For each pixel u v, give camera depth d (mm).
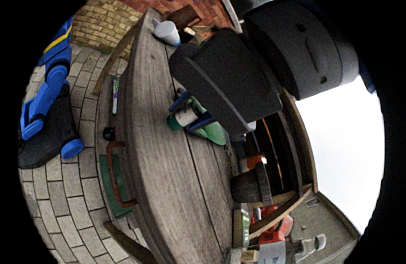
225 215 221
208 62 70
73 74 426
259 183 240
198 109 145
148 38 175
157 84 165
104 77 593
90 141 618
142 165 104
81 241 249
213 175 234
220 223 192
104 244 398
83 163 526
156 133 135
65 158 360
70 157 420
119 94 213
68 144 348
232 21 851
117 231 396
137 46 138
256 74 64
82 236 282
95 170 605
